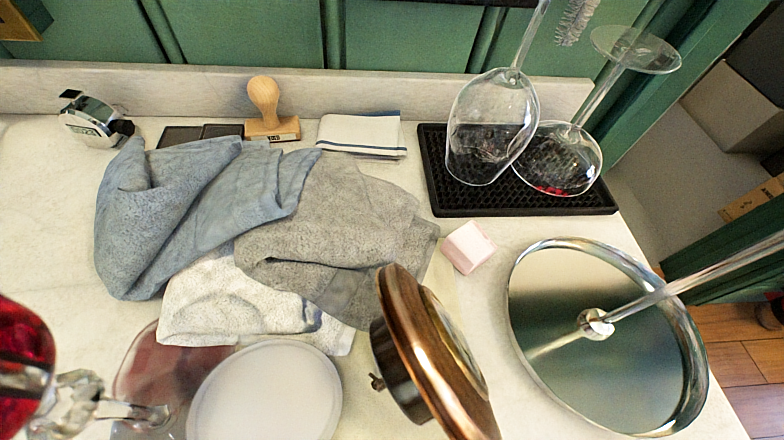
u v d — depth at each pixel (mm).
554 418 247
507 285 289
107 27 324
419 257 308
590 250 330
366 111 407
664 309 300
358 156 374
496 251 325
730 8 332
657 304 302
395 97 393
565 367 264
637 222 1528
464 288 300
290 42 350
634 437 244
